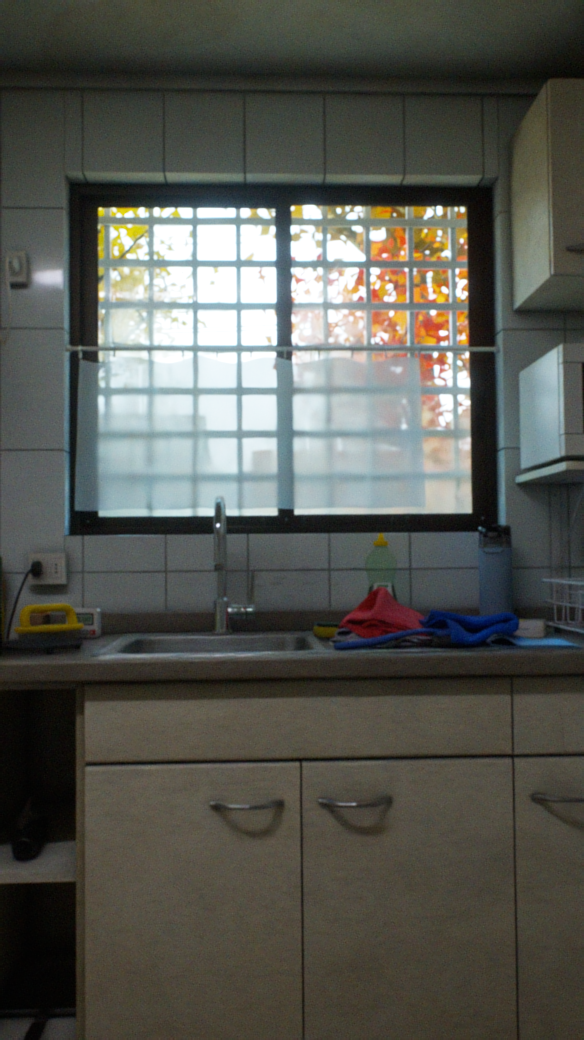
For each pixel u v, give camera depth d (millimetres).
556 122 2055
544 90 2088
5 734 2038
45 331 2305
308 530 2390
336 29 2146
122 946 1700
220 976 1707
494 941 1733
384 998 1720
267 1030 1707
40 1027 1842
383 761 1738
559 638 2022
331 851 1725
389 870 1729
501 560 2204
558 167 2051
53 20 2099
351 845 1727
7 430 2291
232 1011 1705
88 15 2081
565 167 2052
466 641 1826
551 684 1756
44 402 2298
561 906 1742
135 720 1716
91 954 1697
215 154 2342
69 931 2236
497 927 1734
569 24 2135
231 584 2304
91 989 1694
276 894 1717
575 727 1755
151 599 2293
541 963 1736
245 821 1719
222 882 1713
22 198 2314
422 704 1743
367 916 1724
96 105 2332
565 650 1774
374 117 2365
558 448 2022
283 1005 1710
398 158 2364
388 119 2366
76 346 2378
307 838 1723
